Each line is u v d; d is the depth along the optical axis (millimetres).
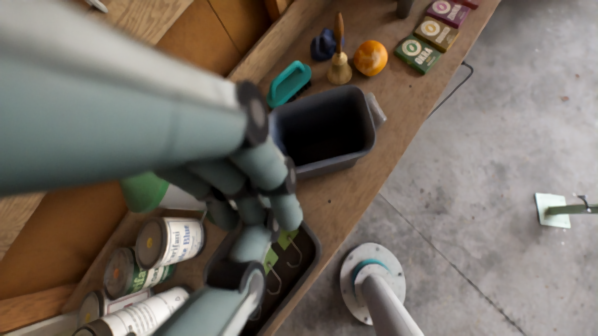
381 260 1008
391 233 1075
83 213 380
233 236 377
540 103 1040
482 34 1272
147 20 245
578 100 984
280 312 306
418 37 428
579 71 1025
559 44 1104
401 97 399
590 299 741
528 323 785
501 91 1125
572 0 1162
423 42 412
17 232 238
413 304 943
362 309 961
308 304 1077
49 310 368
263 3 469
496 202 968
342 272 1041
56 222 341
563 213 812
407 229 1058
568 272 793
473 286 892
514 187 962
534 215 899
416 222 1055
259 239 64
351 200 367
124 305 348
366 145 259
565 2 1172
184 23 353
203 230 421
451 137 1132
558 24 1142
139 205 222
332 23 516
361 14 499
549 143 969
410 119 381
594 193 846
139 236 329
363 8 505
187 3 274
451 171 1079
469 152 1079
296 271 352
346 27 498
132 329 250
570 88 1014
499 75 1157
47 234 337
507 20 1252
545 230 867
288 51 525
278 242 373
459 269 931
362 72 424
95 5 190
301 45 519
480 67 1207
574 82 1016
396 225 1080
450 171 1080
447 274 940
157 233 319
